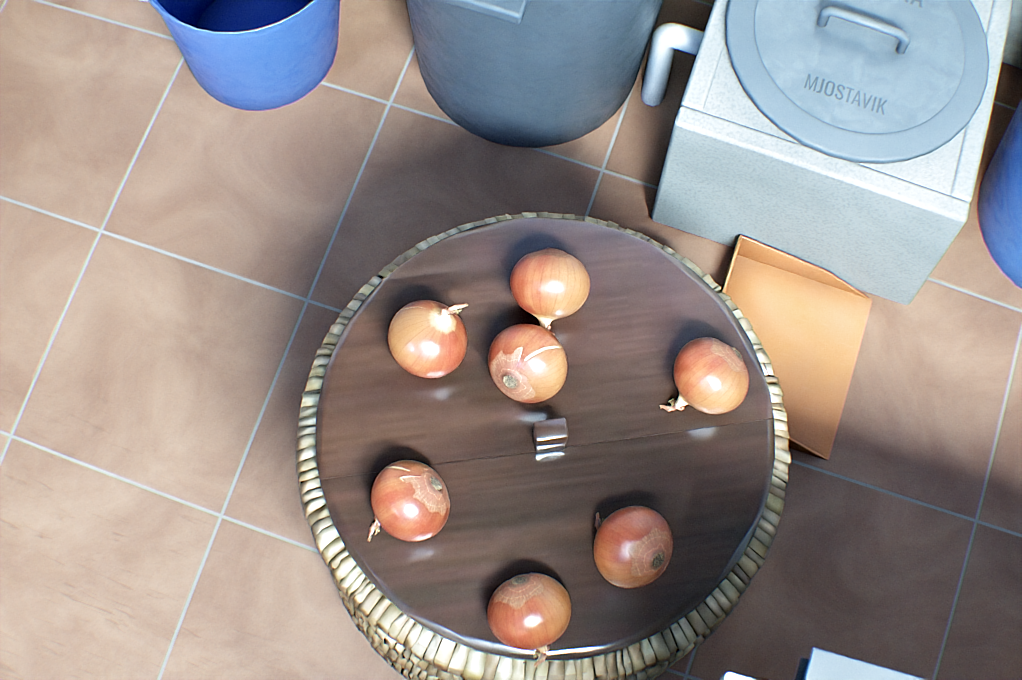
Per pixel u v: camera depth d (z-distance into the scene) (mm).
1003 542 1936
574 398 1497
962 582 1917
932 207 1780
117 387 1968
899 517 1944
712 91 1824
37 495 1917
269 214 2054
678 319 1527
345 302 2016
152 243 2036
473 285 1532
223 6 2153
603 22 1775
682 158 1876
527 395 1452
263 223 2050
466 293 1529
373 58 2136
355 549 1442
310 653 1865
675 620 1429
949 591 1913
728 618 1895
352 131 2098
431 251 1543
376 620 1457
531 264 1468
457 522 1454
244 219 2051
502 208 2067
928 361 2015
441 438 1480
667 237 2061
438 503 1404
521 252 1545
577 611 1429
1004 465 1970
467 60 1883
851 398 1995
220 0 2157
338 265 2033
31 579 1881
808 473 1960
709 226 2021
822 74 1806
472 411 1490
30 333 1989
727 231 2017
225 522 1915
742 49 1816
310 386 1523
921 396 1998
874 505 1948
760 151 1798
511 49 1814
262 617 1878
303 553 1906
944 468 1967
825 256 1986
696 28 2169
